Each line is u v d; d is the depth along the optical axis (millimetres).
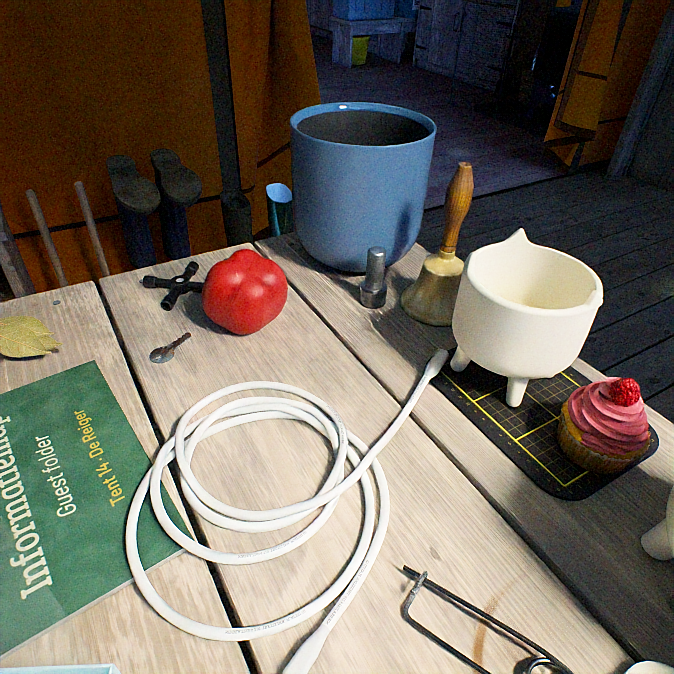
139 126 1626
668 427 434
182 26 1535
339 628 300
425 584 322
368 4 4796
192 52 1588
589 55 2353
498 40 4217
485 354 409
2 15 1311
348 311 551
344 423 425
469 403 444
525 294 475
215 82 1671
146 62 1538
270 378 464
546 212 2549
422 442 411
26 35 1357
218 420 423
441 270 518
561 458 400
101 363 474
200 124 1723
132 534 328
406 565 331
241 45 1659
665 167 2785
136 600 310
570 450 392
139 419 422
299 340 508
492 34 4250
